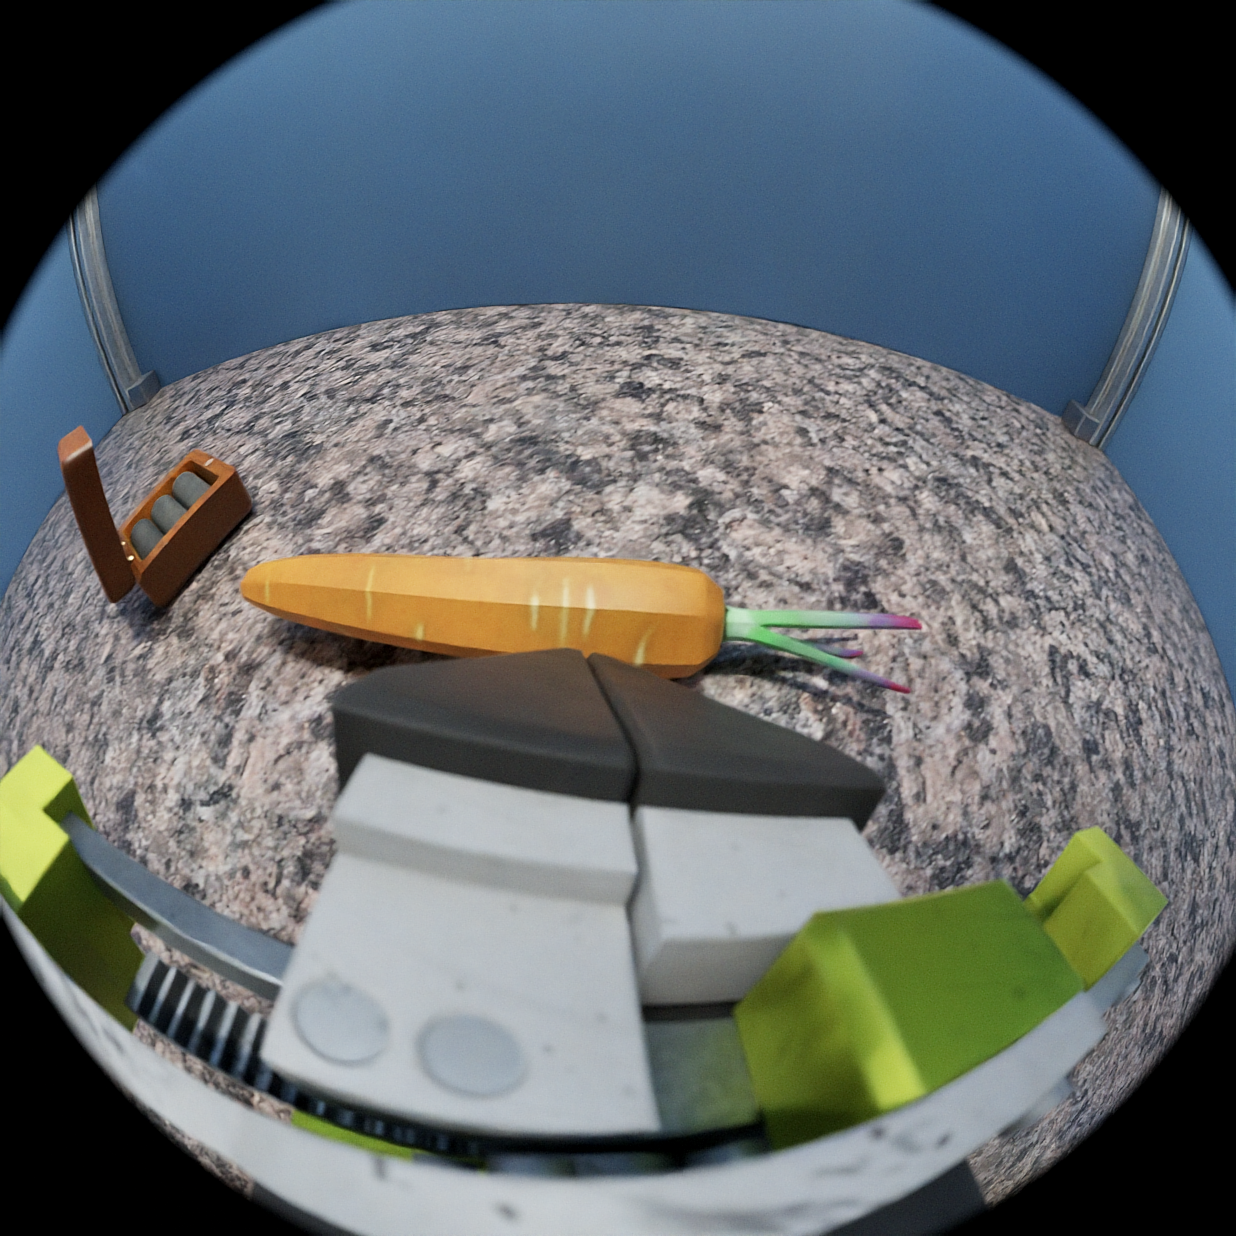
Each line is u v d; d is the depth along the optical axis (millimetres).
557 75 137
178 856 83
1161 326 143
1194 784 99
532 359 229
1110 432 260
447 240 235
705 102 154
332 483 170
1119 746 116
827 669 133
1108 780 108
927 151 147
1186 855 79
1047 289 200
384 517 159
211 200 142
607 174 203
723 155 187
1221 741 109
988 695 129
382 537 153
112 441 225
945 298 242
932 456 205
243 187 147
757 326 278
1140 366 191
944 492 188
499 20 90
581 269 262
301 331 273
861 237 220
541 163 194
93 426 214
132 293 171
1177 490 188
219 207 151
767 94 142
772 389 223
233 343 263
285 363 250
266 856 91
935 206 182
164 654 120
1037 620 149
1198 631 159
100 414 219
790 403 216
